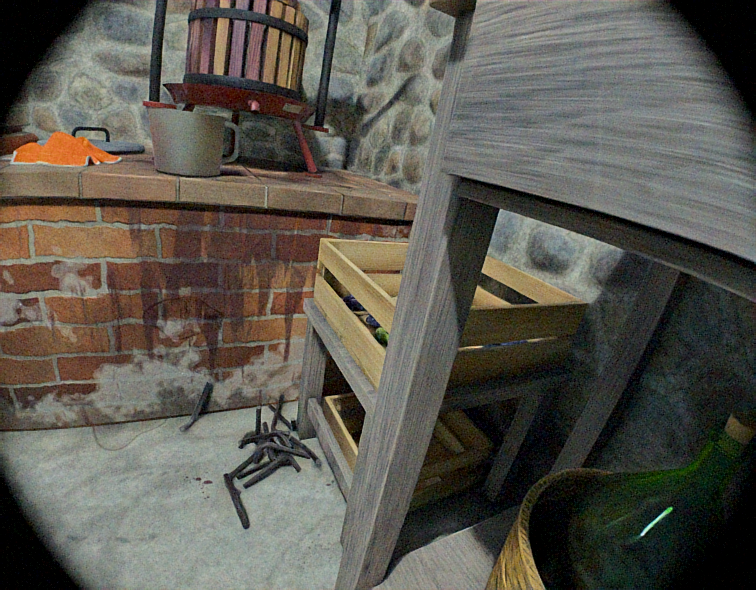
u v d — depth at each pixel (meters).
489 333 0.571
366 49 1.529
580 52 0.149
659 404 0.584
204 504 0.713
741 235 0.102
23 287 0.639
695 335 0.538
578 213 0.178
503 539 0.586
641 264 0.609
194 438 0.870
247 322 0.899
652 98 0.124
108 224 0.674
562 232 0.758
